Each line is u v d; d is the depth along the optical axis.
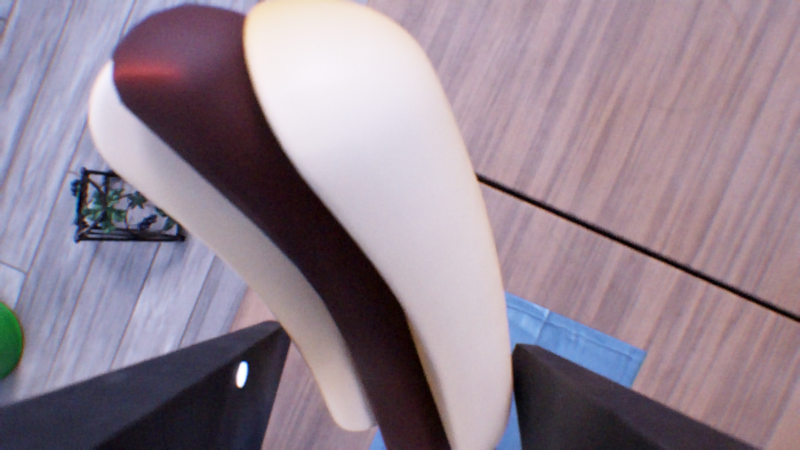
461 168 0.079
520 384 0.131
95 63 1.192
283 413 0.373
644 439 0.068
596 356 0.371
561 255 0.368
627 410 0.079
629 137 0.363
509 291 0.369
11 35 1.187
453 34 0.359
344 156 0.059
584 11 0.358
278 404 0.373
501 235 0.367
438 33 0.359
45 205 1.210
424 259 0.079
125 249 1.217
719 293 0.370
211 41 0.058
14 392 1.235
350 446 0.375
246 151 0.067
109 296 1.223
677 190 0.366
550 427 0.105
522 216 0.366
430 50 0.359
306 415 0.374
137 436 0.056
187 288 1.223
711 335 0.372
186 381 0.072
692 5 0.358
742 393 0.374
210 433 0.081
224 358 0.089
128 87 0.059
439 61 0.360
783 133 0.364
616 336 0.371
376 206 0.066
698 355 0.373
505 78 0.361
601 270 0.369
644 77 0.361
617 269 0.369
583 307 0.370
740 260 0.369
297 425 0.374
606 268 0.369
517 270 0.368
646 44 0.360
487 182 0.378
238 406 0.096
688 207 0.366
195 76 0.057
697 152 0.364
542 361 0.115
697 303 0.370
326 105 0.056
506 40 0.359
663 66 0.361
